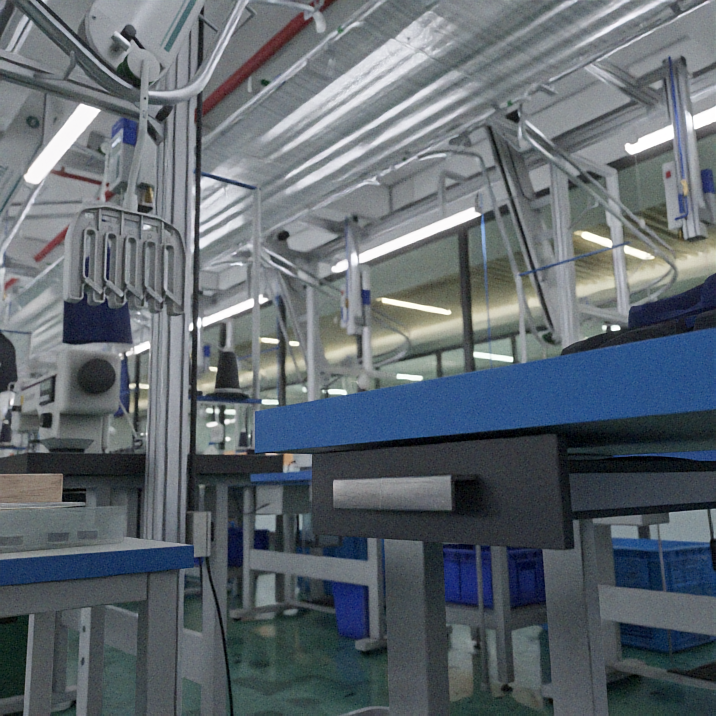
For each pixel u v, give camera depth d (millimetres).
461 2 2164
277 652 3007
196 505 1639
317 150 3095
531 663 2727
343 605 3286
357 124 2880
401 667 714
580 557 872
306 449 657
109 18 1239
